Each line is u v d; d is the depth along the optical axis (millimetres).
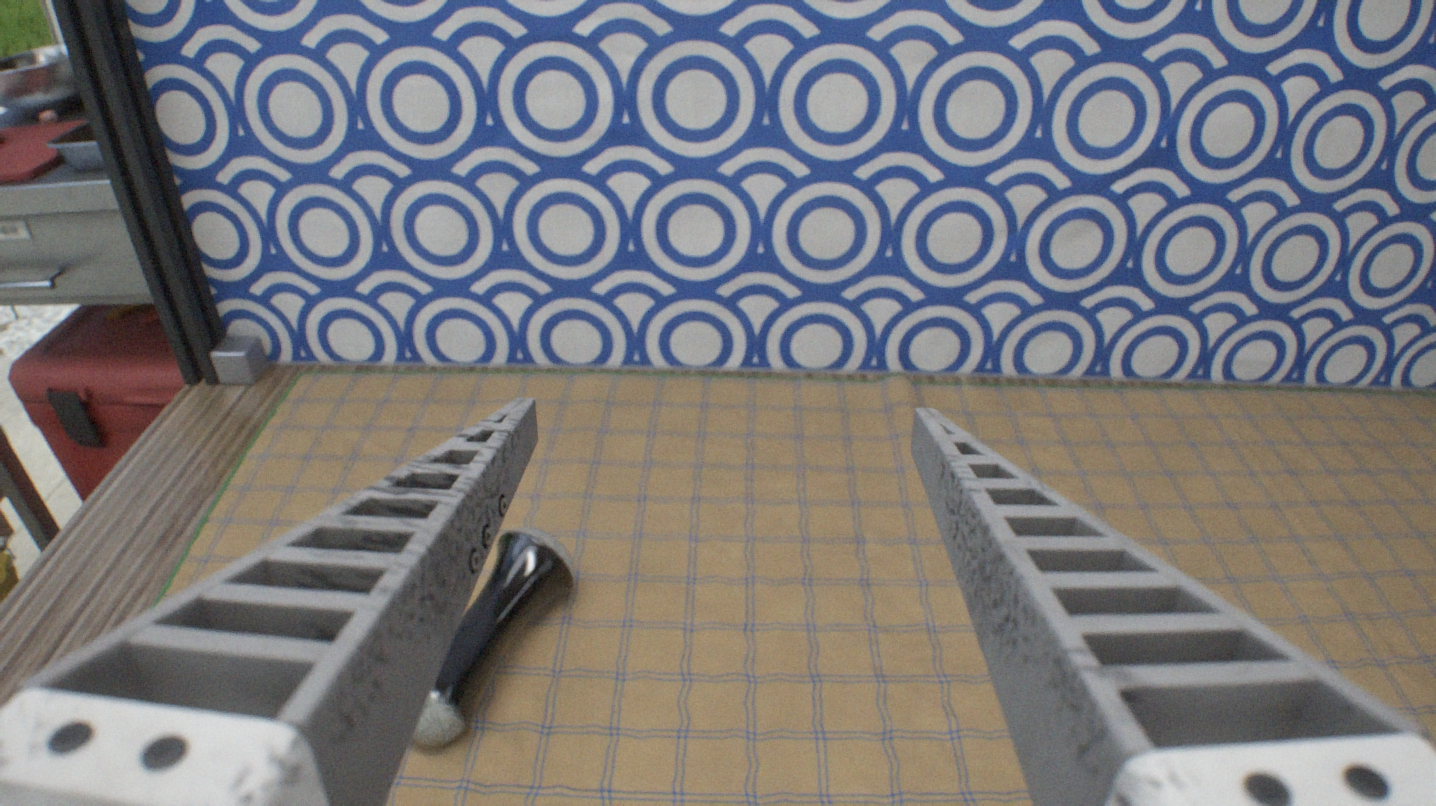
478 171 677
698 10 597
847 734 472
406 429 710
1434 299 710
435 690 439
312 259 728
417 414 728
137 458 673
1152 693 82
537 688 497
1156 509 628
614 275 733
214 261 730
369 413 729
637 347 776
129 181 649
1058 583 102
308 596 96
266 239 716
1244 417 730
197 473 658
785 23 601
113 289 985
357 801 86
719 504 635
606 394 752
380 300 752
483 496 135
